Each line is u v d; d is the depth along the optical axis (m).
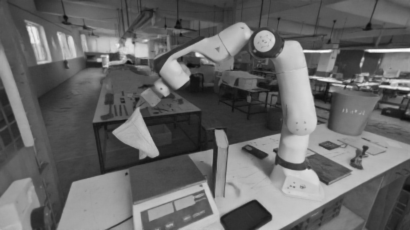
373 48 5.644
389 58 10.642
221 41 0.679
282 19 7.383
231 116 4.470
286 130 0.772
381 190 1.419
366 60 11.519
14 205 0.399
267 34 0.588
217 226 0.600
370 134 1.428
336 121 1.412
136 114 0.848
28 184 0.455
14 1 4.899
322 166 0.931
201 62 15.385
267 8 4.649
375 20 5.126
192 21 8.427
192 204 0.600
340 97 1.356
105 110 2.179
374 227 1.493
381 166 1.000
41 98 5.262
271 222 0.624
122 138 0.854
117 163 2.402
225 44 0.675
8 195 0.414
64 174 2.162
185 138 3.192
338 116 1.391
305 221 0.987
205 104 5.443
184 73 0.785
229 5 5.708
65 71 8.549
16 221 0.409
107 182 0.776
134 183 0.624
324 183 0.830
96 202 0.675
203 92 7.167
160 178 0.653
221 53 0.693
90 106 4.741
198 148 2.525
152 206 0.567
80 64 12.591
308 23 8.046
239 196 0.730
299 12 6.219
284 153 0.749
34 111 0.623
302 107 0.633
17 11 4.949
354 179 0.876
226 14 6.041
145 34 13.426
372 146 1.207
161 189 0.601
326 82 6.433
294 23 7.756
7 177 0.438
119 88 3.065
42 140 0.657
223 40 0.674
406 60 10.091
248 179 0.833
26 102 0.607
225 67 6.640
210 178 0.828
